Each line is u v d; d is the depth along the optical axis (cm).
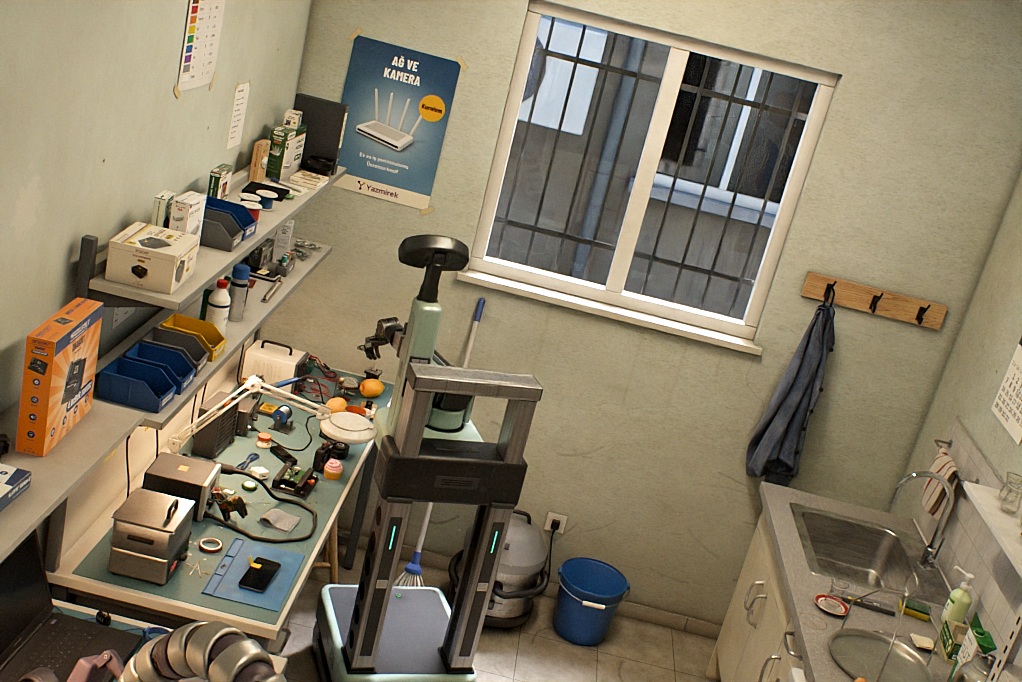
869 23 423.3
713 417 477.2
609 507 494.2
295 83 444.5
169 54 304.3
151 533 299.7
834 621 362.3
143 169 306.5
